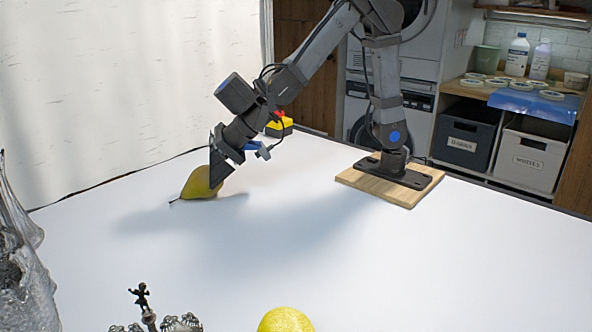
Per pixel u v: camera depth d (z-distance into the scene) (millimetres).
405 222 714
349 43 2156
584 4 1711
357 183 833
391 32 675
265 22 1113
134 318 503
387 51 708
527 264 587
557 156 1533
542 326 468
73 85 766
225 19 1024
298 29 2298
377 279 572
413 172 858
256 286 563
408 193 788
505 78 1877
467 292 538
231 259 621
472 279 563
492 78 1939
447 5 1691
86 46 761
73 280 571
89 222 726
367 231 689
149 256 630
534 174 1631
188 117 1029
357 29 2085
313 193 823
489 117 2184
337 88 2267
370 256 623
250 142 774
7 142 700
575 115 1390
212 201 798
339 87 2280
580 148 1427
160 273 590
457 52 1863
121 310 516
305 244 656
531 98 1555
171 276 584
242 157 739
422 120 2002
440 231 684
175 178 901
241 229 701
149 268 601
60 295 539
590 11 1702
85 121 810
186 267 604
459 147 1858
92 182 863
